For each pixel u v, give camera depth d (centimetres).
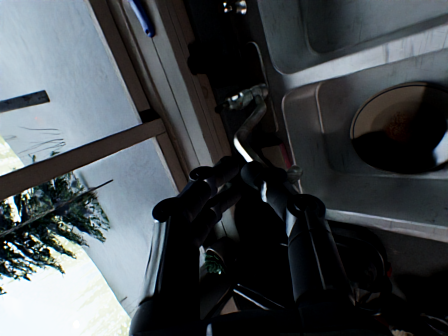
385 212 56.0
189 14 53.9
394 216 53.9
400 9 50.3
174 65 47.0
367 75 59.9
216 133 60.2
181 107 51.9
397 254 56.6
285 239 65.5
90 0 49.2
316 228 10.1
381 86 58.9
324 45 63.4
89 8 50.1
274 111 61.1
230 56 62.7
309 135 69.7
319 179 74.4
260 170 15.1
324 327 5.9
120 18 51.2
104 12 51.2
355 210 60.2
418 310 59.7
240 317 6.5
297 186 67.9
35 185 40.5
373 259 57.1
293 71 54.5
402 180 64.0
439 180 59.0
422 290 56.5
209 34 57.1
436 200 53.7
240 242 61.8
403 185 62.1
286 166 63.9
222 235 67.1
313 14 61.8
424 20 48.6
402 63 54.2
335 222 64.8
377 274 58.3
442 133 54.6
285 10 58.4
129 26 50.8
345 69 45.8
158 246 9.5
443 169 58.1
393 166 64.0
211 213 14.2
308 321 6.1
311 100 69.6
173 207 11.1
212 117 61.0
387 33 53.4
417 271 55.1
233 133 64.0
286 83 55.6
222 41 60.4
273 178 14.0
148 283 8.1
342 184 72.4
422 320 56.9
